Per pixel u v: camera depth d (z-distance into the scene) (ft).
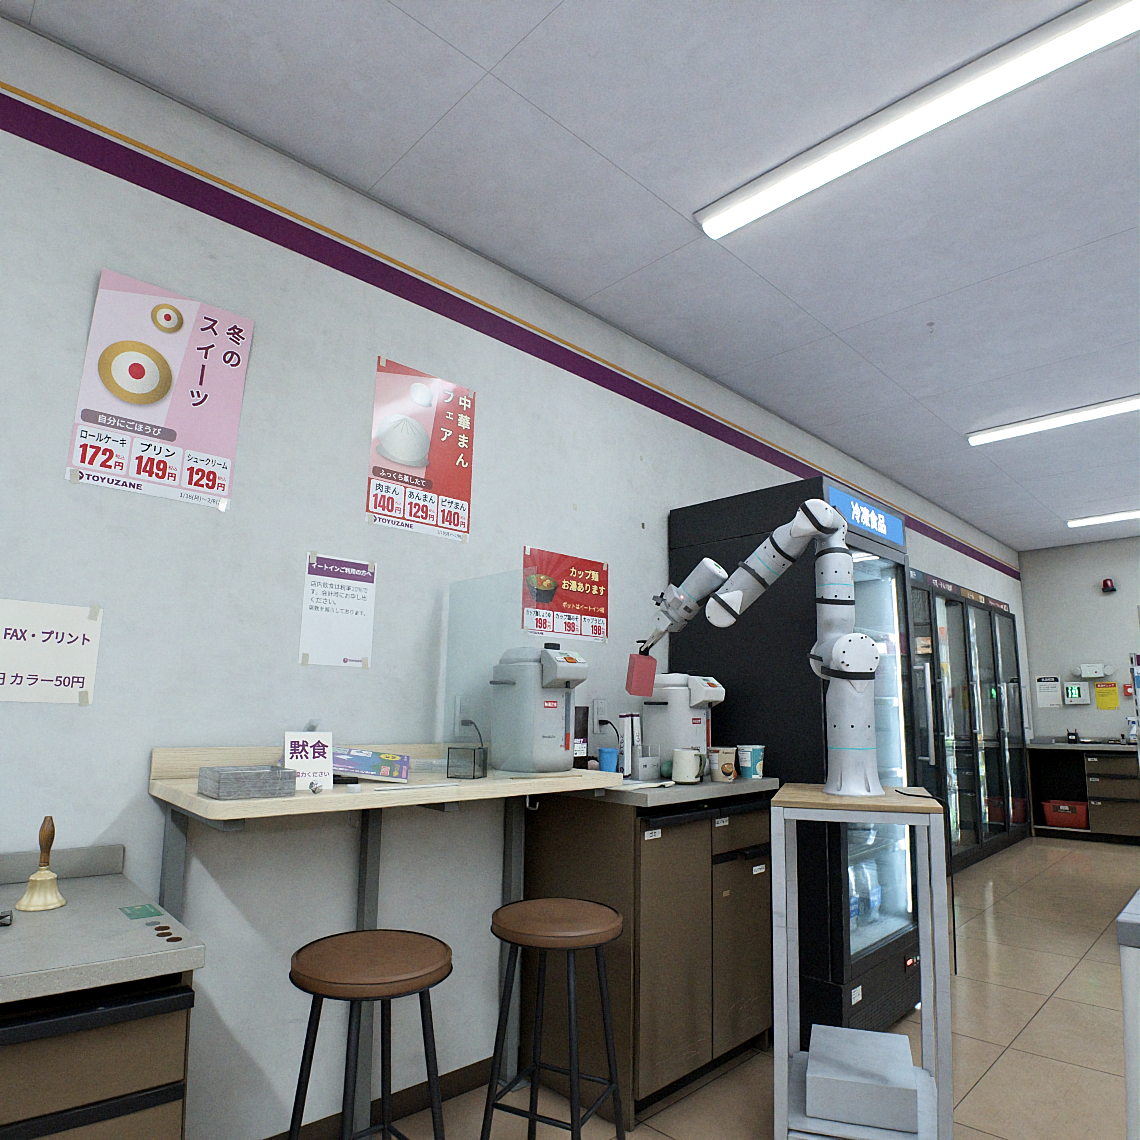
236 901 5.490
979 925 11.945
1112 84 5.496
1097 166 6.417
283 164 6.526
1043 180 6.656
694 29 5.261
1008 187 6.785
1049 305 8.808
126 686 5.157
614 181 6.942
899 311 9.117
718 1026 6.924
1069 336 9.531
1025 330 9.437
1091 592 21.168
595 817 6.844
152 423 5.495
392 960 4.368
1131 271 7.996
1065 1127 5.871
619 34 5.323
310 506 6.345
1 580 4.692
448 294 7.716
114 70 5.527
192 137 5.946
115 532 5.229
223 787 4.263
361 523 6.677
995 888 14.444
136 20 5.126
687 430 10.529
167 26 5.193
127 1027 3.361
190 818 5.343
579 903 5.782
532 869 7.368
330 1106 5.755
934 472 15.350
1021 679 21.437
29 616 4.781
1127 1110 2.805
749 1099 6.566
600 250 8.046
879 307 9.043
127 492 5.318
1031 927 11.736
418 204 7.304
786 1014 5.428
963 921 12.204
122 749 5.085
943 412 12.216
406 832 6.599
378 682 6.598
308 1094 5.647
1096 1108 6.137
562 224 7.606
